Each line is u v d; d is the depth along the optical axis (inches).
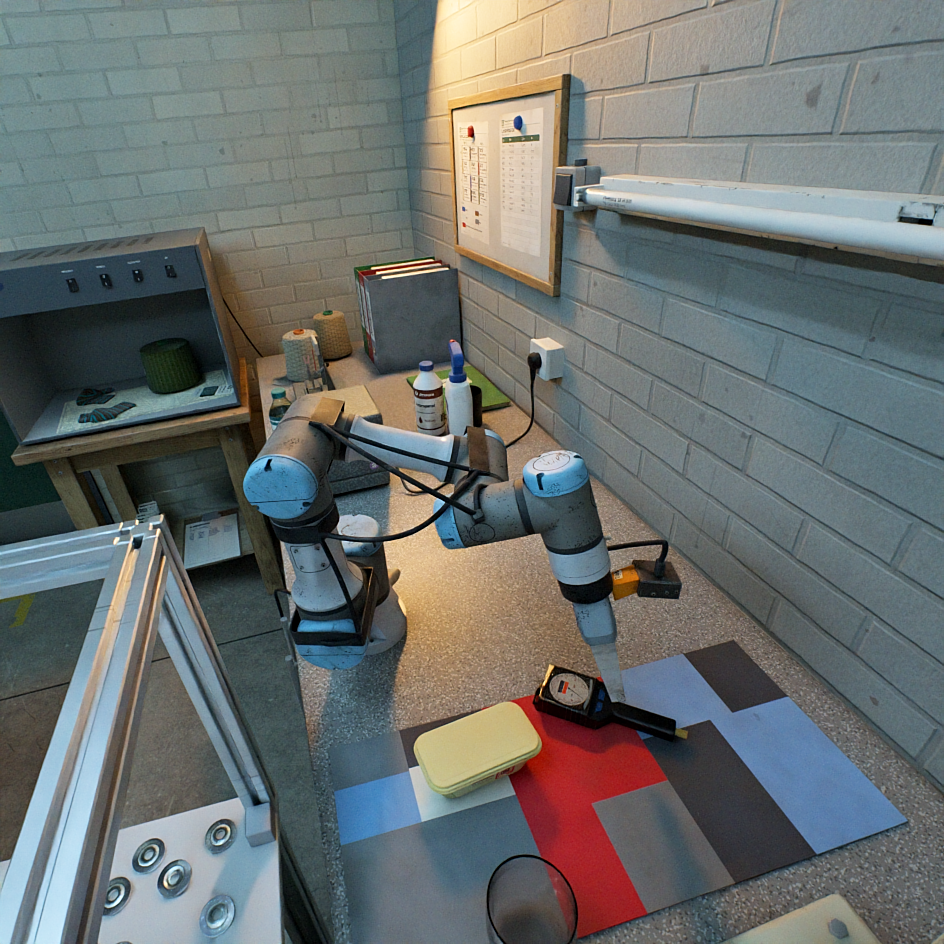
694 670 30.78
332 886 23.35
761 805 24.58
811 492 27.84
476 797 25.91
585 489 21.76
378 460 22.02
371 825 25.22
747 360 29.89
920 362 21.79
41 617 87.45
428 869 23.52
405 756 27.92
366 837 24.80
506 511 22.31
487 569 39.43
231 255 80.49
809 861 22.70
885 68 20.69
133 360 79.98
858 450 25.01
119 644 16.87
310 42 70.65
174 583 22.81
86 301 60.30
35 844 12.05
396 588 38.54
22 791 63.13
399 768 27.41
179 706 71.30
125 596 19.21
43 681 76.49
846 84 22.13
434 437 26.91
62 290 59.16
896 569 24.52
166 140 71.67
